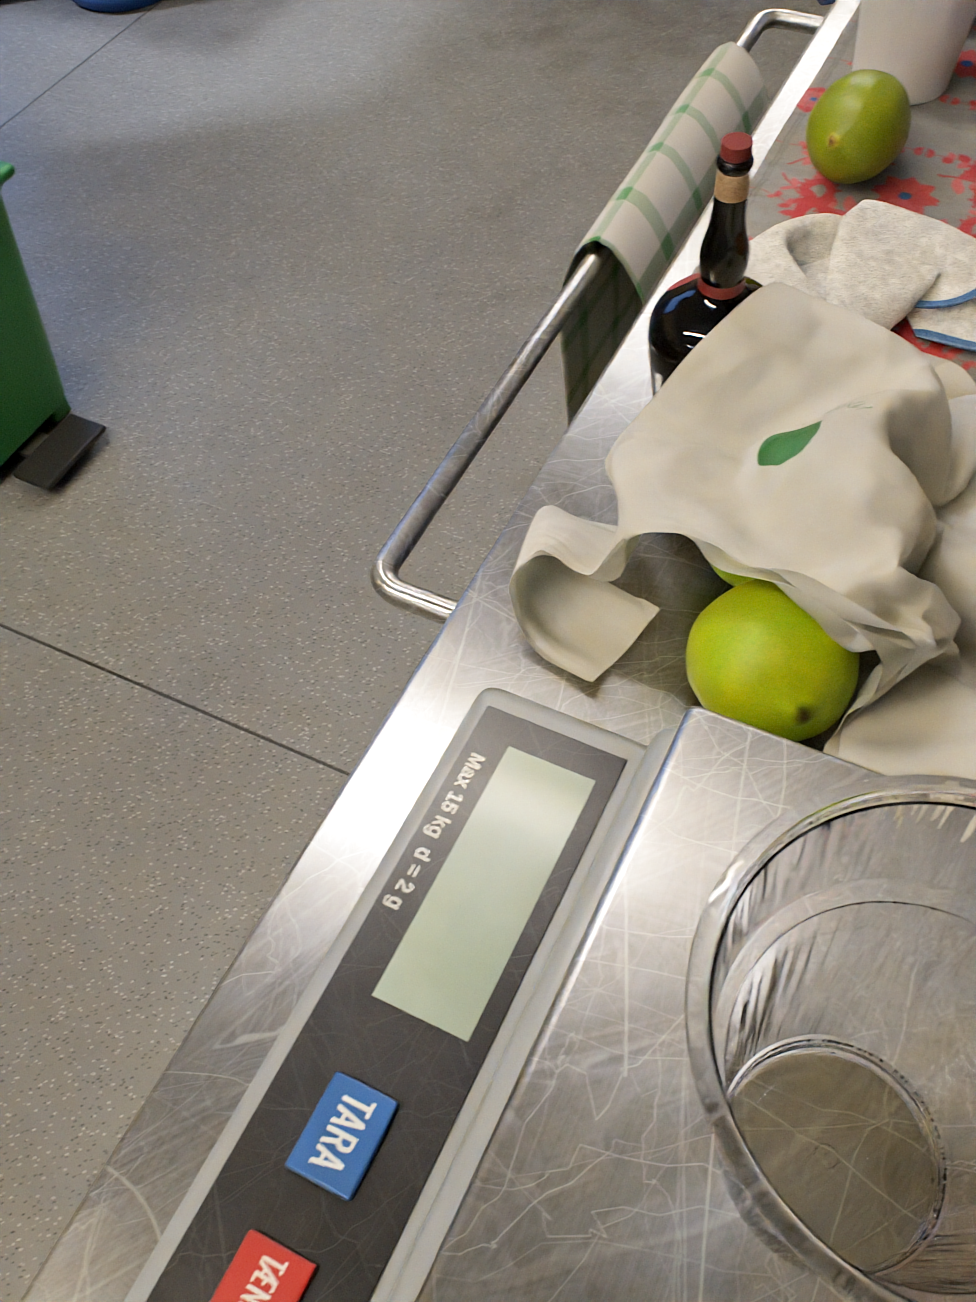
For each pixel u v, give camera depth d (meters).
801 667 0.424
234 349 1.968
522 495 1.750
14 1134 1.242
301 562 1.690
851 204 0.680
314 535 1.719
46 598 1.668
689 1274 0.273
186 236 2.157
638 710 0.485
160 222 2.185
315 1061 0.345
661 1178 0.285
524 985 0.357
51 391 1.801
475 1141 0.314
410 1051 0.346
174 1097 0.401
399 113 2.373
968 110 0.732
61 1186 1.210
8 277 1.618
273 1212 0.322
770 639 0.426
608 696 0.489
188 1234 0.320
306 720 1.532
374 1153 0.329
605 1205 0.282
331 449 1.821
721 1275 0.273
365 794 0.466
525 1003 0.354
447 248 2.107
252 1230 0.317
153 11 2.658
